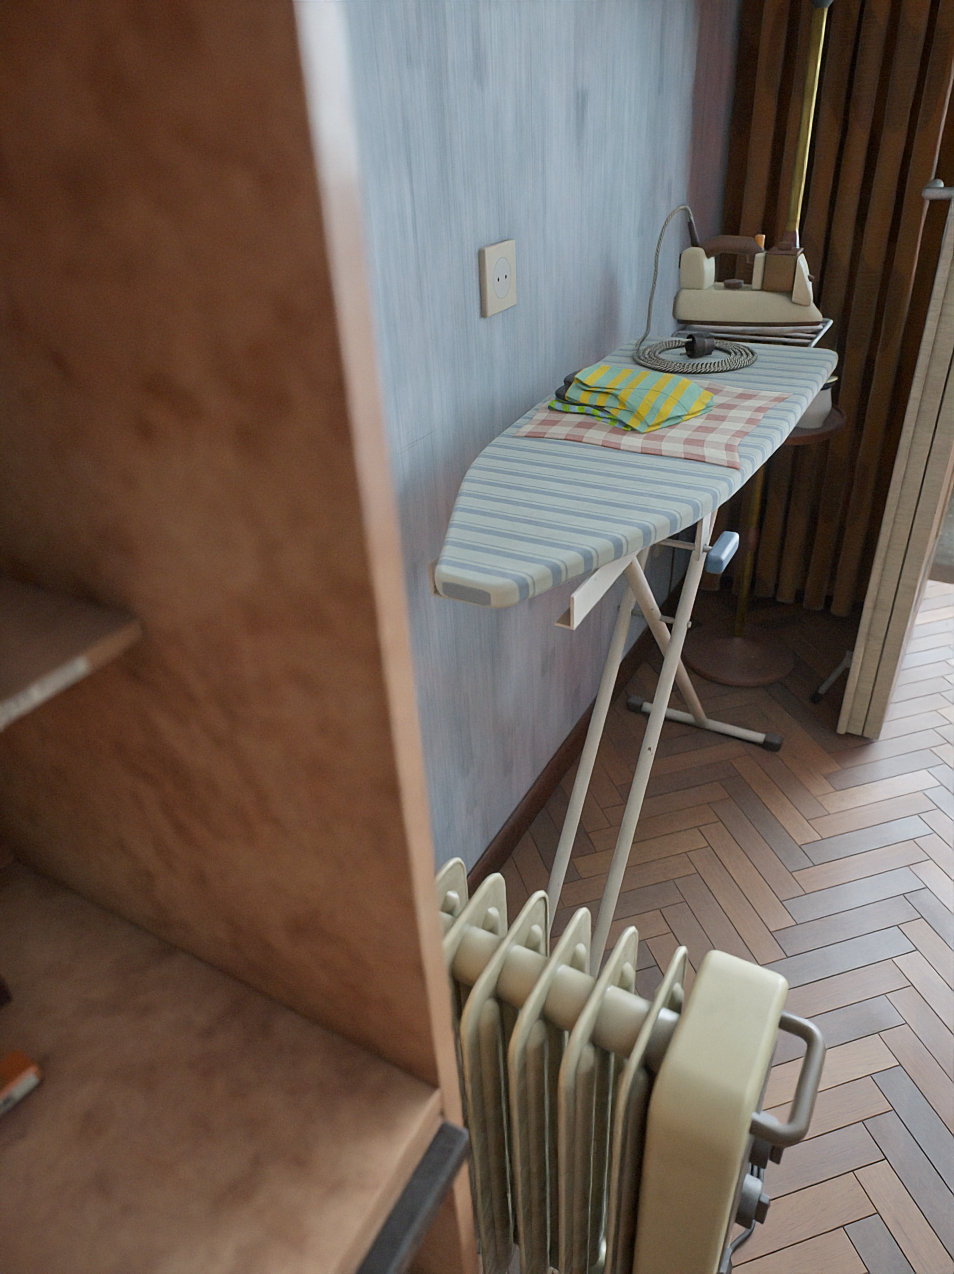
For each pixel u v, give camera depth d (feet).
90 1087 1.606
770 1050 2.082
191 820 1.539
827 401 5.580
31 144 0.939
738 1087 1.940
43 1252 1.374
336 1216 1.399
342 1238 1.371
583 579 5.487
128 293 0.976
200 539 1.131
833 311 6.162
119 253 0.953
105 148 0.891
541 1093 2.372
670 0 4.656
